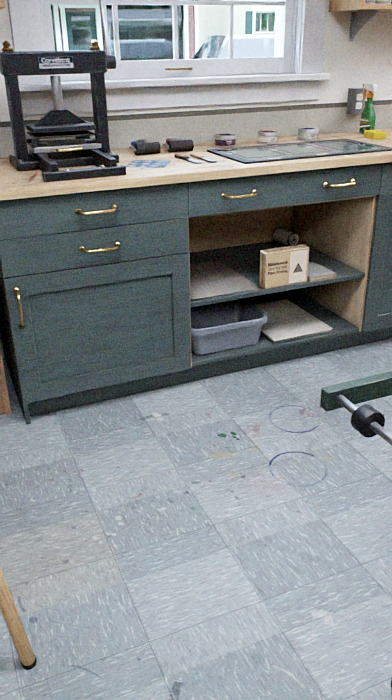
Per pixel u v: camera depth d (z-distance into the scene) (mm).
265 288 2524
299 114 2951
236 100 2786
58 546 1765
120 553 1736
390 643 1463
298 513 1873
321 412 2383
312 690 1360
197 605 1571
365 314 2753
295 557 1713
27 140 2326
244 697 1348
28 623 1530
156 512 1887
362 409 823
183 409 2419
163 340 2408
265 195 2315
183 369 2491
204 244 3005
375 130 2855
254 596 1594
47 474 2063
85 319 2244
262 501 1925
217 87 2729
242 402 2459
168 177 2117
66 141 2352
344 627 1505
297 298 3134
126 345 2354
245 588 1618
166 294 2331
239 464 2096
